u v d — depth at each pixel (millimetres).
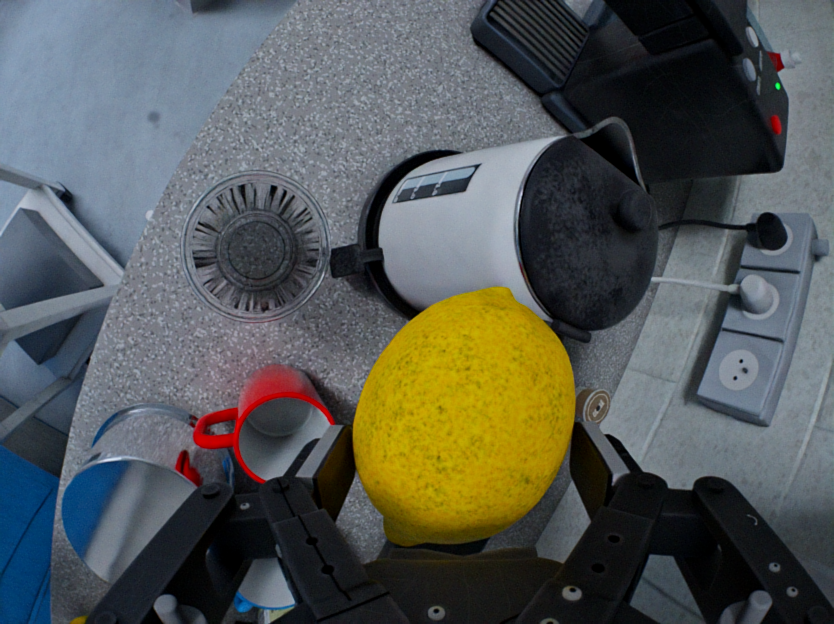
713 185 560
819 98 405
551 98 417
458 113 401
